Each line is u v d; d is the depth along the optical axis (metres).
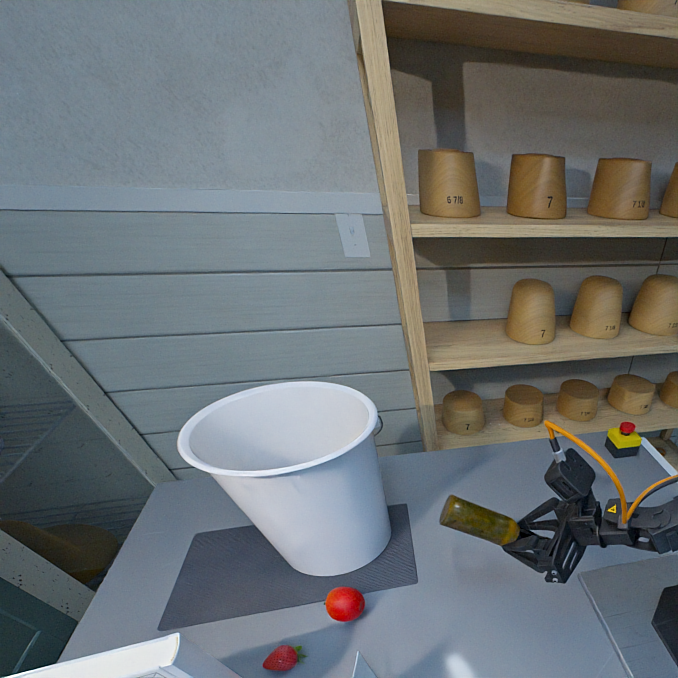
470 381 1.373
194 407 1.188
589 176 1.031
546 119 0.926
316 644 0.598
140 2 0.676
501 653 0.600
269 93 0.786
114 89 0.733
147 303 0.976
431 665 0.581
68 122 0.747
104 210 0.839
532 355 1.038
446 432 1.271
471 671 0.577
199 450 0.533
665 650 0.598
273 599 0.647
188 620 0.614
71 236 0.856
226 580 0.671
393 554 0.727
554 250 1.137
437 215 0.838
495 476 0.915
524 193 0.860
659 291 1.123
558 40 0.723
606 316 1.105
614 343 1.126
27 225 0.827
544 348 1.076
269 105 0.798
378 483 0.639
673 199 0.986
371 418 0.563
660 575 0.703
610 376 1.519
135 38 0.700
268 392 0.621
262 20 0.722
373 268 1.051
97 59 0.705
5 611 0.667
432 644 0.606
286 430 0.671
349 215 0.953
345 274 1.043
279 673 0.564
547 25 0.635
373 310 1.125
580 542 0.456
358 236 0.989
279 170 0.869
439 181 0.799
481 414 1.261
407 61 0.804
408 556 0.725
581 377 1.486
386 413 1.377
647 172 0.875
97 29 0.683
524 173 0.844
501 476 0.916
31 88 0.709
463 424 1.236
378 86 0.620
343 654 0.588
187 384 1.136
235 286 0.998
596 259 1.186
